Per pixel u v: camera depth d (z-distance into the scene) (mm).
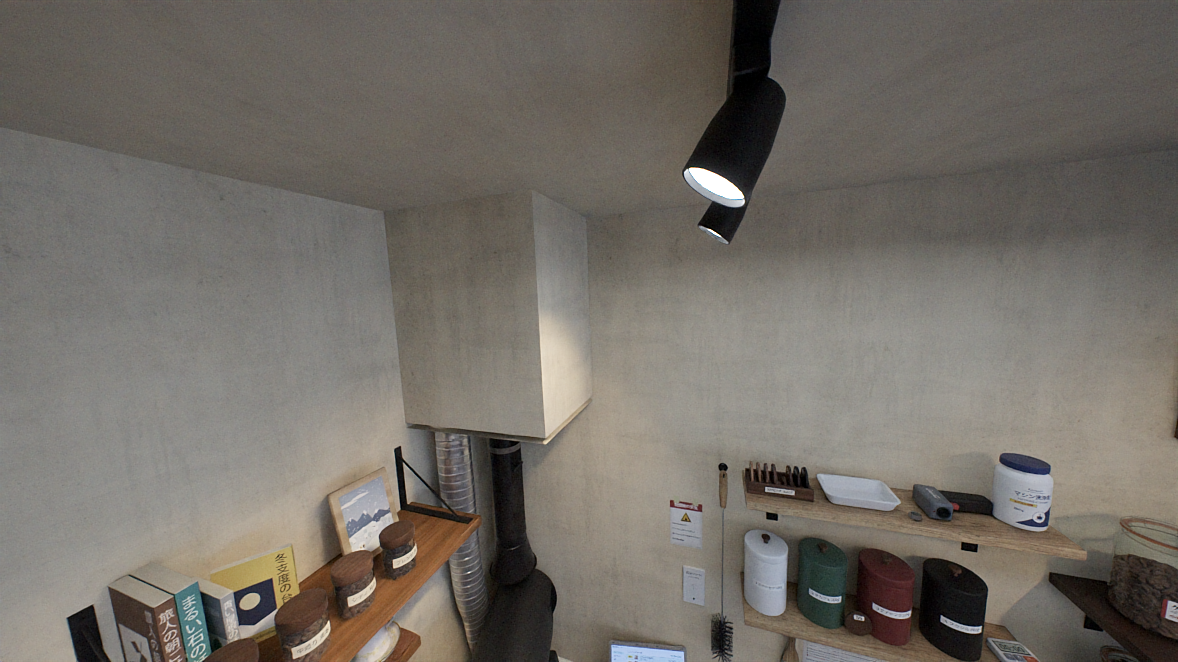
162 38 305
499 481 1207
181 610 500
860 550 999
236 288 656
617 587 1274
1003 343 842
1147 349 765
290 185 703
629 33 323
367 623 655
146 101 397
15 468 449
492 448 1200
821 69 391
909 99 466
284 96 399
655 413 1146
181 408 589
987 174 814
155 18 284
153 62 335
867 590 899
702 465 1117
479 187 770
